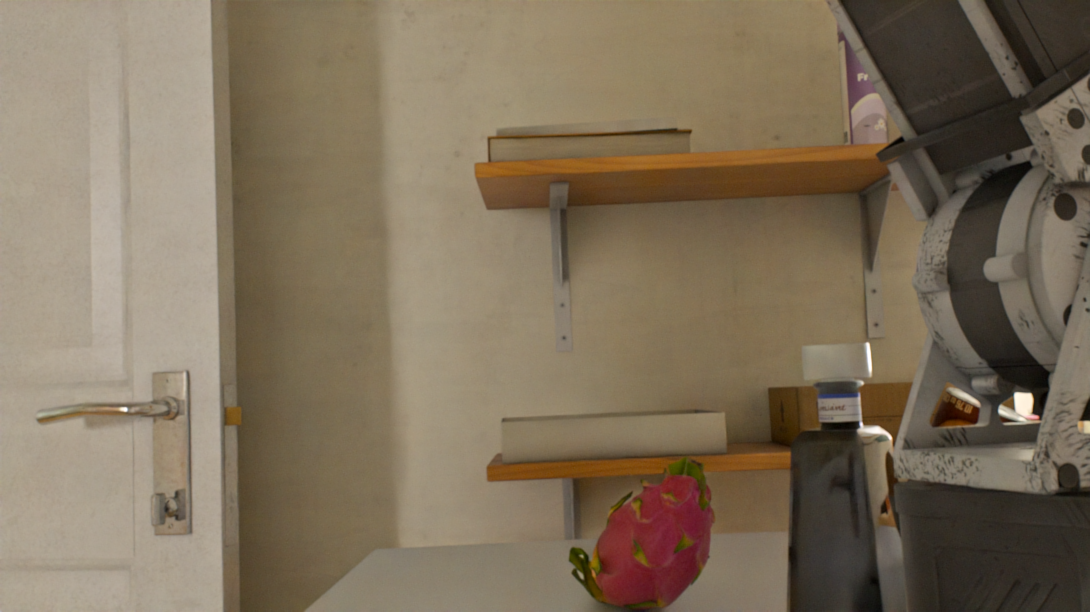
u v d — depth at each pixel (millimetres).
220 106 1191
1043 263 335
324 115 1429
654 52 1437
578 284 1412
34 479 1199
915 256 1416
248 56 1434
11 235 1232
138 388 1176
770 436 1396
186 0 1194
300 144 1425
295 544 1383
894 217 1420
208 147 1175
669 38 1439
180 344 1167
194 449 1154
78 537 1181
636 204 1420
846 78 1279
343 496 1388
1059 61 337
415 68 1434
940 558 354
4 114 1246
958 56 356
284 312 1407
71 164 1220
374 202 1420
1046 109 332
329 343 1404
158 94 1194
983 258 359
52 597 1191
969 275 365
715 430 1196
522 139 1229
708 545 745
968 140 373
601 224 1418
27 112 1238
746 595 799
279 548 1383
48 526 1191
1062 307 335
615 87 1433
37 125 1234
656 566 724
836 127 1429
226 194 1191
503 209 1419
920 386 392
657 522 727
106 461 1179
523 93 1432
